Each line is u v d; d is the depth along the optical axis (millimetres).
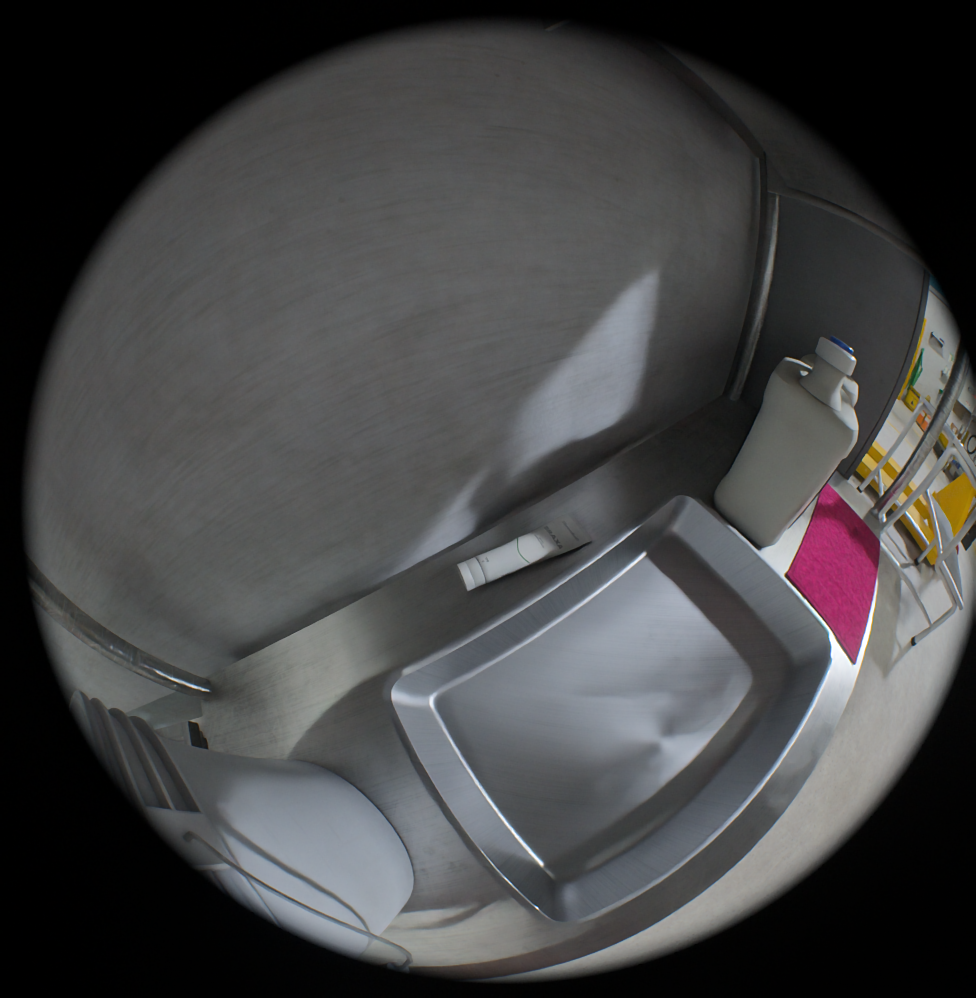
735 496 299
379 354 186
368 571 328
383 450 242
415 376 215
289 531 229
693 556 303
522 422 314
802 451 190
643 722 194
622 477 406
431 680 225
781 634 203
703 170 144
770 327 401
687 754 159
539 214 160
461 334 211
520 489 393
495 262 179
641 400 419
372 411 213
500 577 312
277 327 128
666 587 284
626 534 273
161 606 150
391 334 181
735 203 199
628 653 244
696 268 278
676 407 508
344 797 132
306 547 252
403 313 175
